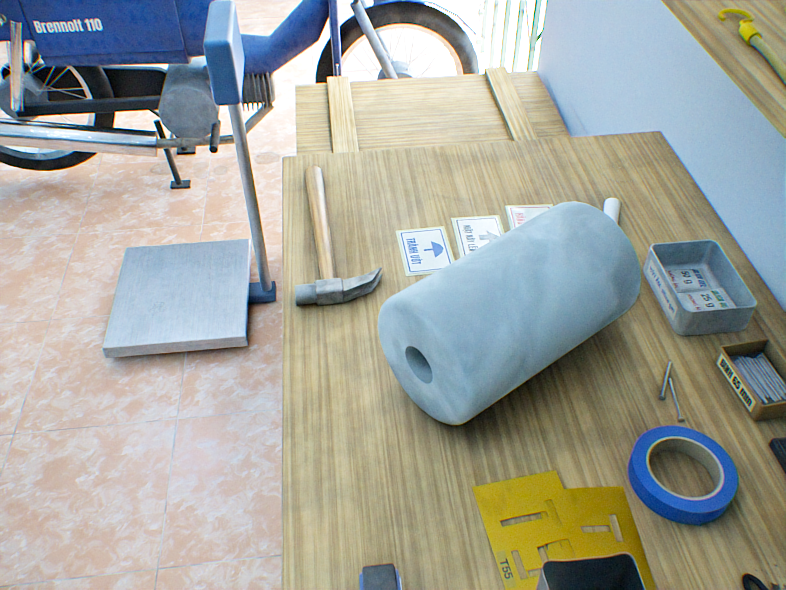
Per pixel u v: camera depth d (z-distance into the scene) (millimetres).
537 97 1990
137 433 1874
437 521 814
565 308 864
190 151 2775
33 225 2482
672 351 989
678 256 1092
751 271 1101
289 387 951
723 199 1184
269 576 1602
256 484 1764
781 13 707
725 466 833
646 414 915
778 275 1054
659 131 1379
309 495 839
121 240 2422
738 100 1121
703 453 854
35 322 2158
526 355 842
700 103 1233
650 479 821
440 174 1288
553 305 854
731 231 1168
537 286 852
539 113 1931
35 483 1774
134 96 2553
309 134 1869
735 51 654
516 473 857
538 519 813
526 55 3329
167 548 1651
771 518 814
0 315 2180
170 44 2256
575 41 1808
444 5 2383
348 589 761
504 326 822
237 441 1852
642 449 849
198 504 1728
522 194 1244
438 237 1163
